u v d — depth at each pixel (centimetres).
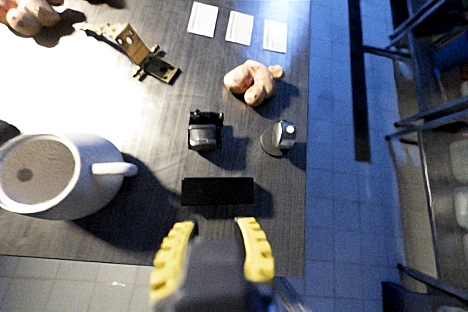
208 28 34.9
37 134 19.1
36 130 26.4
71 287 85.3
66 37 30.5
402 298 94.4
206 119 26.0
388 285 102.7
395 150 130.9
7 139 25.6
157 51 31.6
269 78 30.0
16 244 23.0
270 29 37.1
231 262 5.3
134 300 87.7
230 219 27.5
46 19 28.6
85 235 24.3
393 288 99.7
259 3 38.8
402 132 120.1
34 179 23.0
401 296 95.1
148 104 29.9
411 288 108.9
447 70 128.2
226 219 27.4
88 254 23.8
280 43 36.6
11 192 19.8
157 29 33.5
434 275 112.9
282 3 39.8
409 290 108.4
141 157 27.7
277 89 31.8
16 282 82.8
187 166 28.4
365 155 126.4
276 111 33.1
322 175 117.8
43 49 29.4
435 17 140.5
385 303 102.8
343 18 155.4
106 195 22.0
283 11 39.2
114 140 27.7
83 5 32.4
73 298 84.4
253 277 8.7
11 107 26.7
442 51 121.5
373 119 134.6
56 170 24.7
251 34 36.5
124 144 27.8
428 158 106.6
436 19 140.3
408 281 109.6
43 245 23.3
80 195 19.1
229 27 35.7
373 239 112.6
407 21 142.9
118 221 25.2
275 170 30.4
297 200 29.7
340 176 119.5
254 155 30.5
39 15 27.9
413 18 139.1
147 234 25.4
